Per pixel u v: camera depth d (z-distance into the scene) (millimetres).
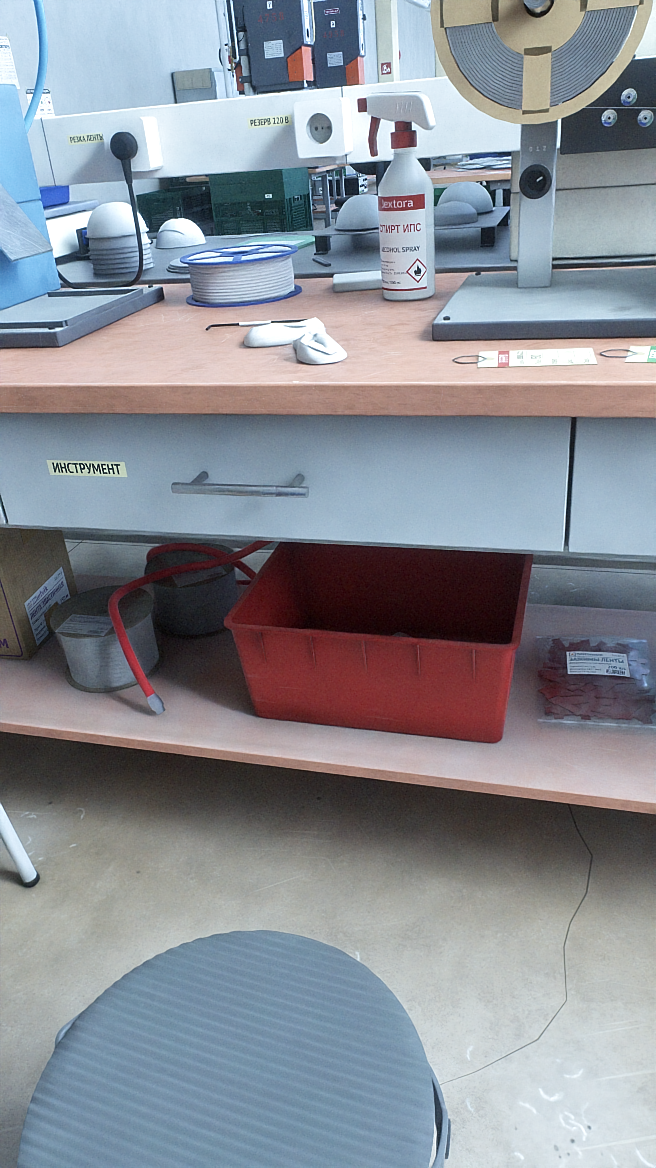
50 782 1522
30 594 1429
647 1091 968
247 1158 617
